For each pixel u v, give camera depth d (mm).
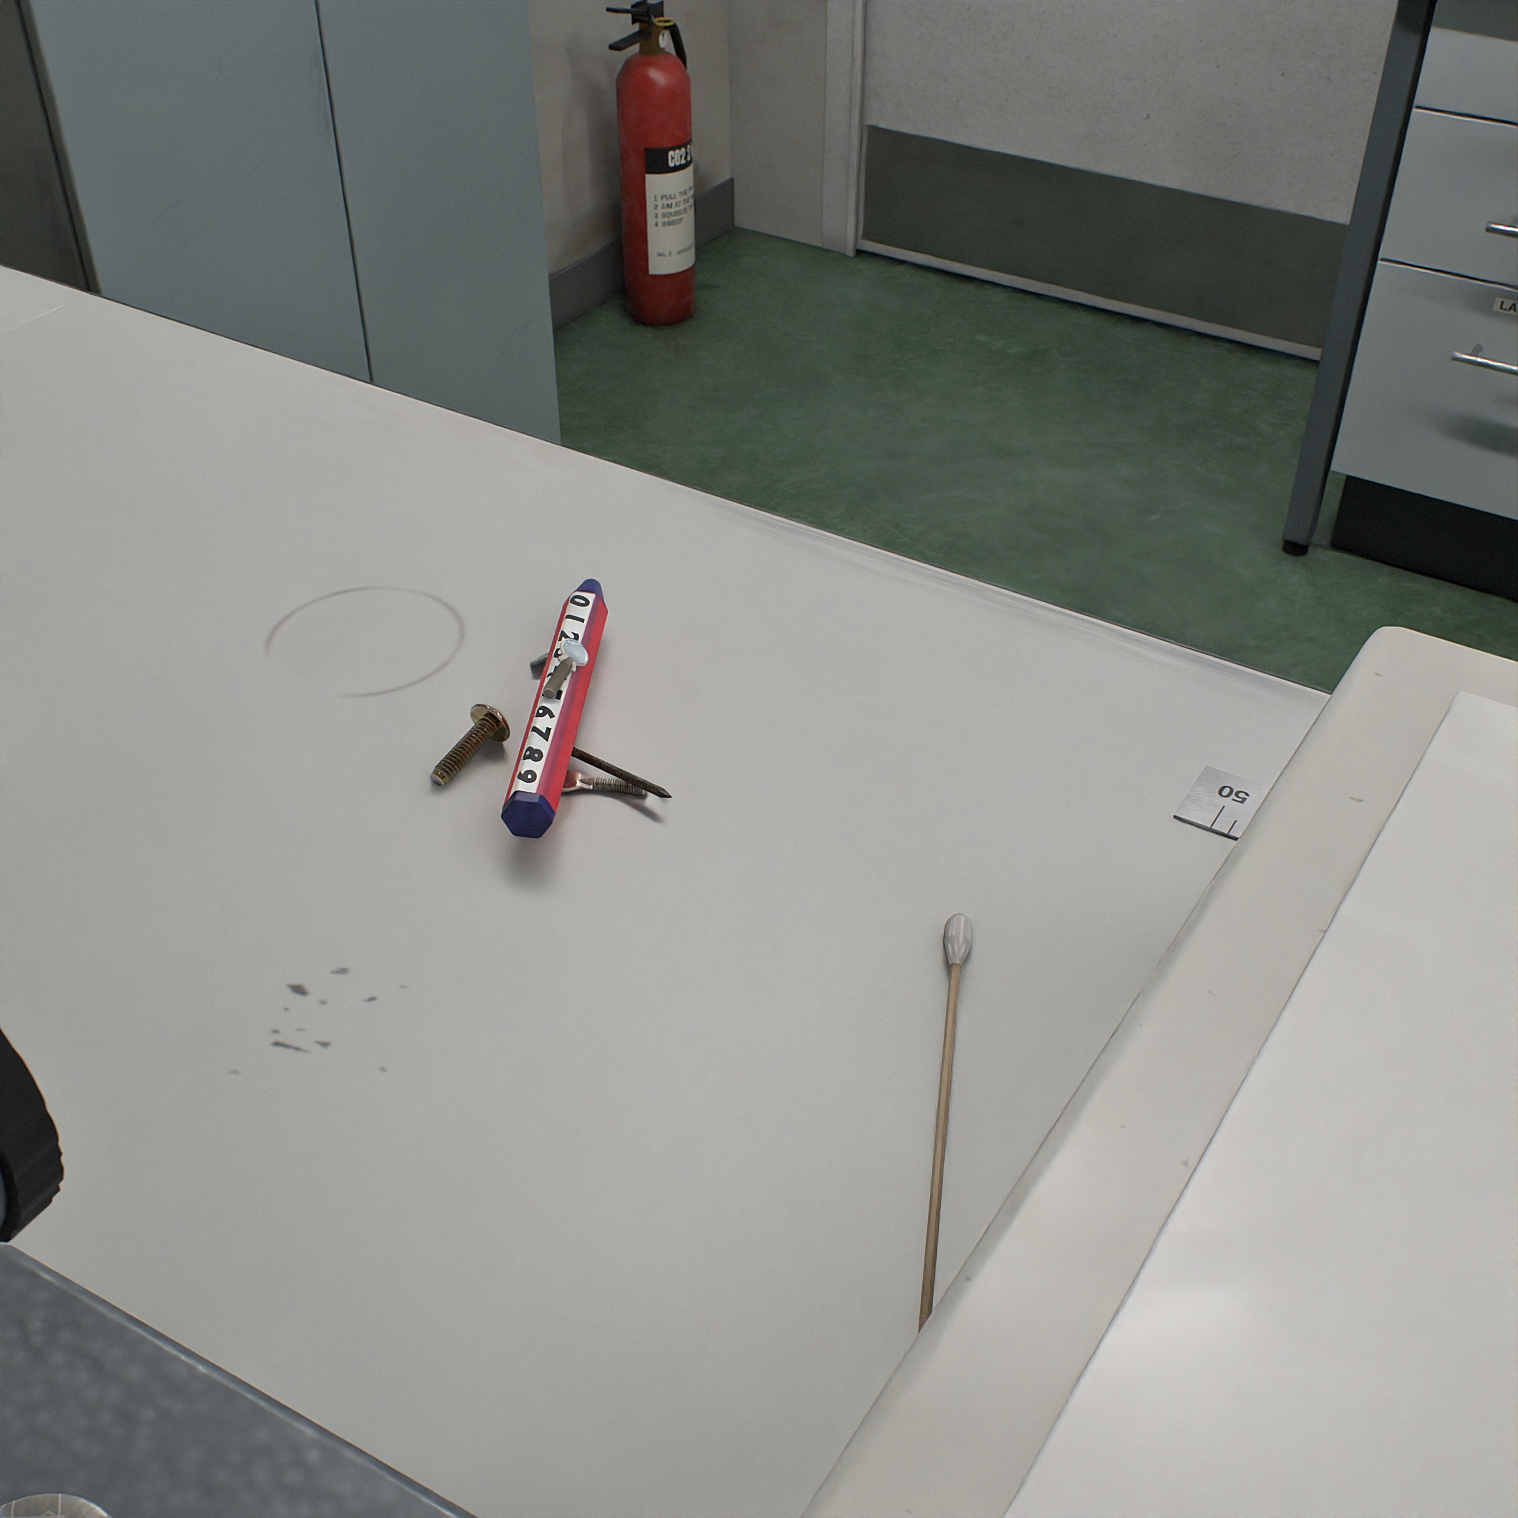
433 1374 353
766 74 3021
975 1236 379
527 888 467
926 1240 374
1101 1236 273
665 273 2818
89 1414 308
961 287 3007
